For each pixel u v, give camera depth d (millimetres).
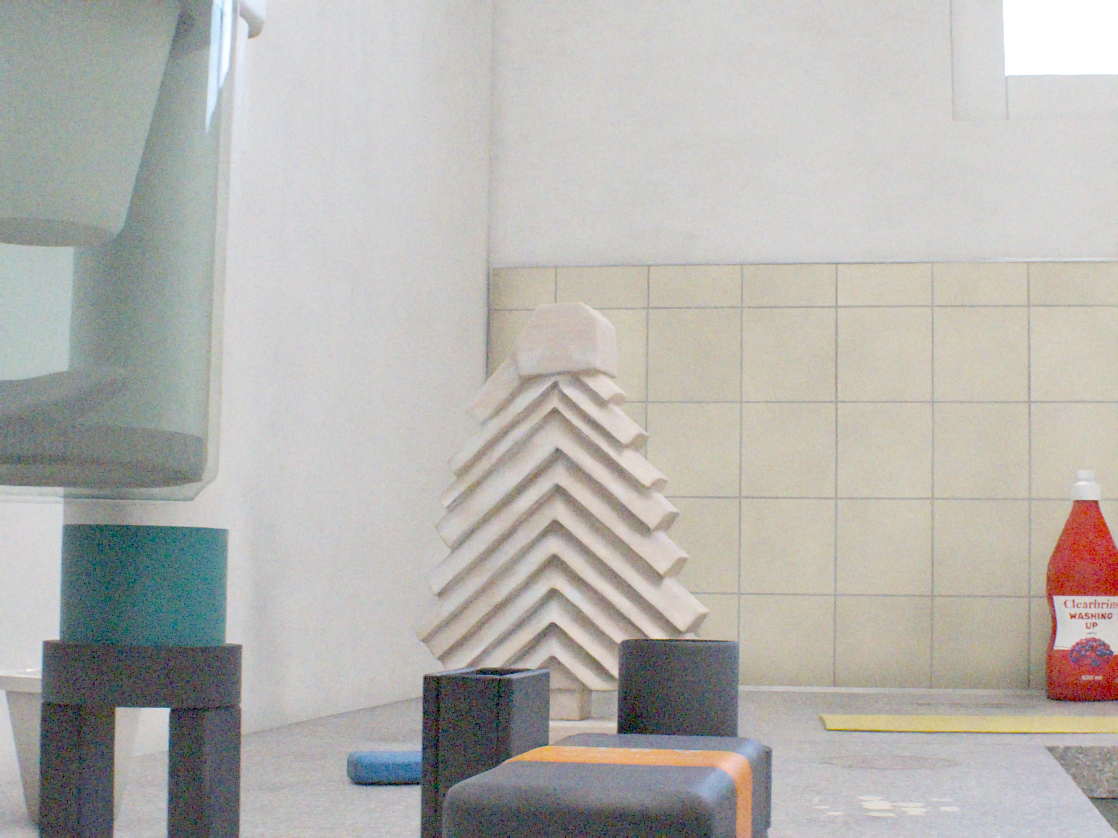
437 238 1770
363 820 810
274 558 1320
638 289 1942
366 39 1535
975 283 1874
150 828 761
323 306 1429
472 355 1911
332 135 1448
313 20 1398
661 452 1923
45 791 457
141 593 448
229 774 463
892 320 1888
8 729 921
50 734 458
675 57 1964
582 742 425
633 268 1945
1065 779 1009
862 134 1918
